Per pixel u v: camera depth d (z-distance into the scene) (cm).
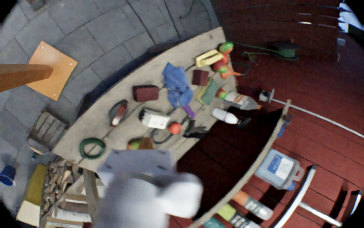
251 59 111.6
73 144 29.5
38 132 64.4
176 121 56.0
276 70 92.5
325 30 44.8
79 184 40.8
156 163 14.3
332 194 16.5
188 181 9.6
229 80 70.9
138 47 103.7
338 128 32.6
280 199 31.9
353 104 29.5
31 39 34.4
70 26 54.0
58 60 60.5
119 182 9.7
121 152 16.3
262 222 28.0
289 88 71.9
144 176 11.6
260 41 127.6
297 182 32.7
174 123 52.1
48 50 50.3
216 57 43.8
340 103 38.2
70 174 48.3
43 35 41.1
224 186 49.9
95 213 23.8
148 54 113.7
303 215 19.7
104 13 66.4
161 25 105.3
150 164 14.0
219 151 66.0
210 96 57.3
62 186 39.8
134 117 41.8
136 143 41.0
